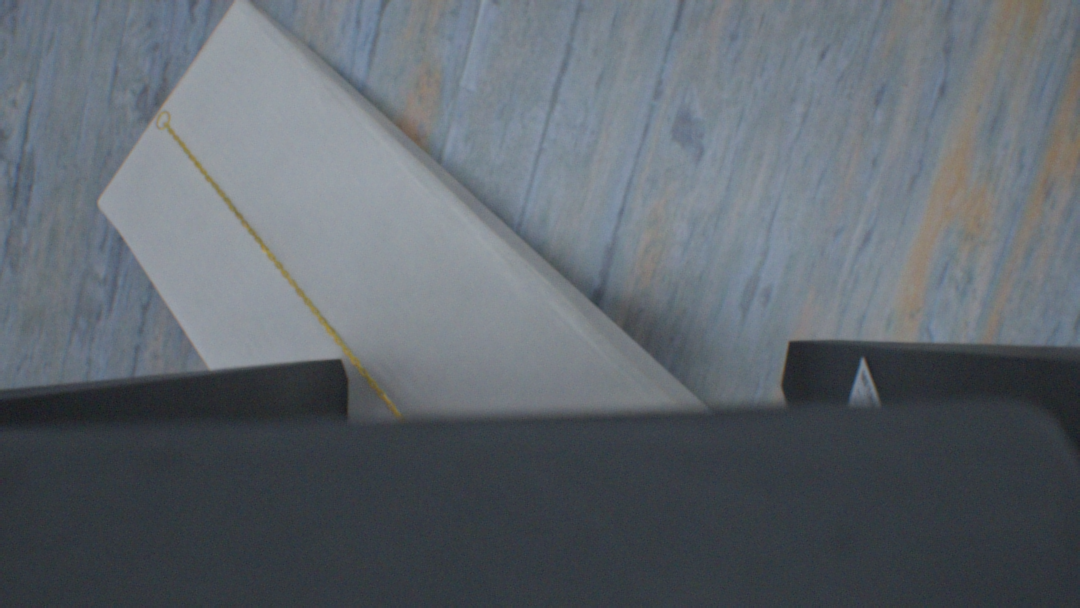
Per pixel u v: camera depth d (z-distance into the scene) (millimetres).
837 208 159
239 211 144
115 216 162
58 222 176
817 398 102
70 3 170
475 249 118
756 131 159
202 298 144
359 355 124
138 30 169
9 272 179
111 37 170
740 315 164
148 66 170
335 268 130
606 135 162
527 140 164
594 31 160
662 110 160
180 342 177
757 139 159
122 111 172
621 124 161
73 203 176
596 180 163
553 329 109
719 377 166
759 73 157
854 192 158
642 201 163
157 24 169
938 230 158
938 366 65
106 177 174
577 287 166
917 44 154
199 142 153
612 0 159
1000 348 66
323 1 164
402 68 164
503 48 162
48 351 181
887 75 155
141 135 172
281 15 166
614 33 159
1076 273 156
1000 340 159
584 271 166
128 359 179
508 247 118
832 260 160
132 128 172
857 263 160
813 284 161
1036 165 154
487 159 165
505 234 127
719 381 166
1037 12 151
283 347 132
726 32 157
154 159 159
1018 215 156
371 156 131
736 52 157
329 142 137
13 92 174
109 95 172
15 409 52
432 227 122
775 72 157
